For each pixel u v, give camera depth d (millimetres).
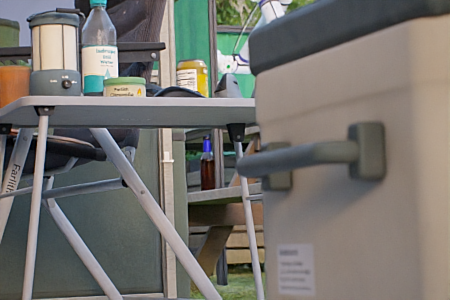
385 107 962
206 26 6620
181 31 6980
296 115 1108
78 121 2593
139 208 3586
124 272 3554
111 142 2756
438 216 904
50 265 3472
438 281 903
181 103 2322
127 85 2391
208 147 4990
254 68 1197
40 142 2241
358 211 1004
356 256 1007
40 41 2311
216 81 6590
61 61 2310
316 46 1073
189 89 2457
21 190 2336
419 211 918
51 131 3505
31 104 2221
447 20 905
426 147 913
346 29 1019
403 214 938
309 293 1087
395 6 945
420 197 917
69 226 3321
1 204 2629
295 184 1113
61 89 2299
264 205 1179
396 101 946
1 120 2520
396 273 948
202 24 6660
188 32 6890
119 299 3370
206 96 2622
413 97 925
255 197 2690
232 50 7964
